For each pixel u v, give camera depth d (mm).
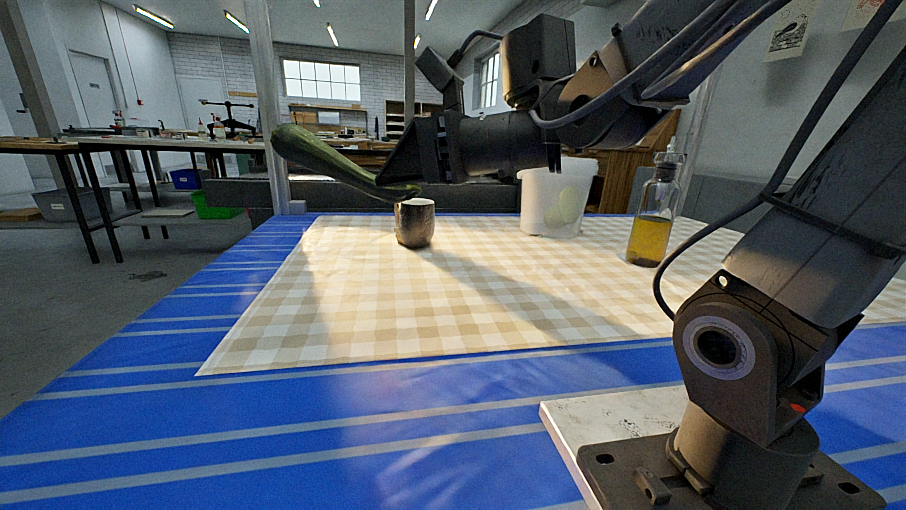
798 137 162
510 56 337
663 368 390
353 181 399
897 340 477
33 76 3409
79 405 298
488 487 247
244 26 7157
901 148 138
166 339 394
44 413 288
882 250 143
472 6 5487
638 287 605
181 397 313
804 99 1806
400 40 7762
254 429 284
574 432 277
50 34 5189
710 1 188
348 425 292
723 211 1820
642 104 229
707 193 1906
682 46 206
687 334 210
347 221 934
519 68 332
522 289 572
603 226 1032
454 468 260
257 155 2542
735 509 208
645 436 265
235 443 271
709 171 2283
